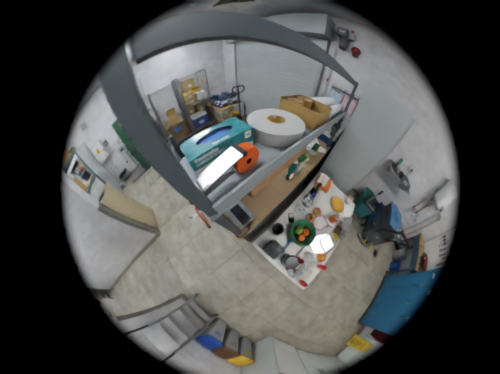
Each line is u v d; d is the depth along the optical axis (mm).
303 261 700
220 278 1209
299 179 966
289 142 391
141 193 1765
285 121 407
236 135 328
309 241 807
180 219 1593
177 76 1444
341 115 628
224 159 263
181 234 1471
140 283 787
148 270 1009
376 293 750
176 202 1737
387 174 1130
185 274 1157
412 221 756
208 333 442
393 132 372
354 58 434
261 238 868
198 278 1162
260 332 734
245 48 1202
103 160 871
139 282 788
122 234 688
